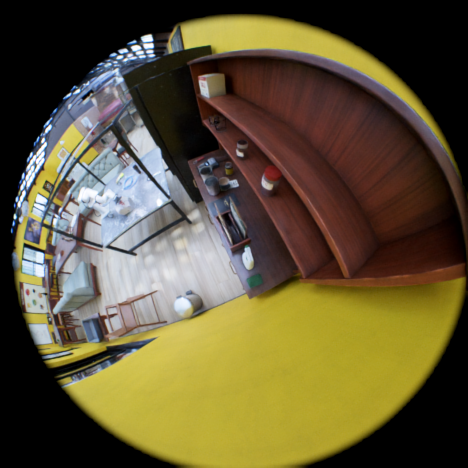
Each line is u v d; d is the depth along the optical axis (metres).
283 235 0.521
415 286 0.113
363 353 0.112
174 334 0.852
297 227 0.529
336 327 0.230
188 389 0.192
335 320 0.258
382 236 0.241
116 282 1.696
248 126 0.356
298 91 0.214
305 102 0.231
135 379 0.223
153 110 0.523
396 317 0.112
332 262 0.454
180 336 0.747
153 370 0.304
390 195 0.175
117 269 1.752
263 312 0.633
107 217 1.213
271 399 0.122
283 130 0.352
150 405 0.109
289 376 0.164
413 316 0.074
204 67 0.318
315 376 0.133
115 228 1.169
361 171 0.228
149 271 1.753
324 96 0.166
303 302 0.497
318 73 0.111
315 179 0.297
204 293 1.688
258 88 0.323
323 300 0.406
